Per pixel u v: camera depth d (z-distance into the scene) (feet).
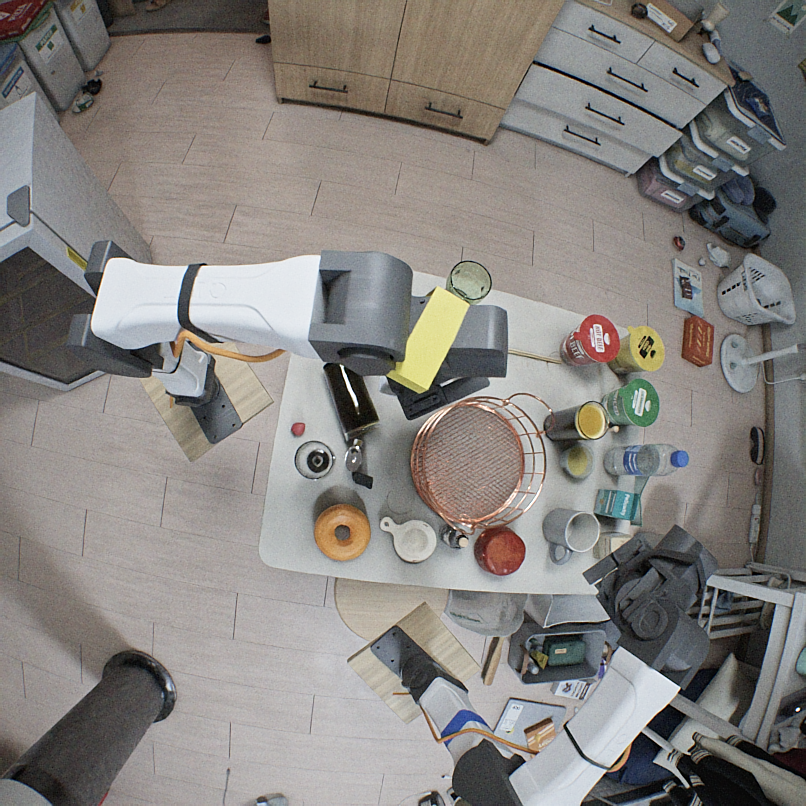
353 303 0.874
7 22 2.673
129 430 4.404
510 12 3.278
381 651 2.342
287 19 3.601
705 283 6.225
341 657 4.581
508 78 4.249
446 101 4.826
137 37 4.839
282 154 5.080
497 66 4.091
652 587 1.270
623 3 3.281
